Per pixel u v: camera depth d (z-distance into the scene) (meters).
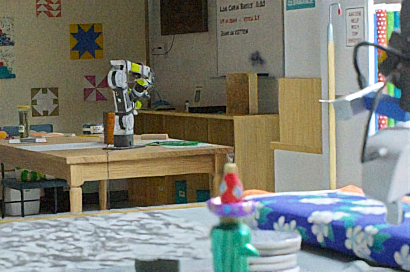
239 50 8.010
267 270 1.295
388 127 1.310
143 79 5.797
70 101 9.233
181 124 8.459
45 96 9.155
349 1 3.856
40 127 7.357
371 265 1.445
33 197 8.845
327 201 1.697
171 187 8.465
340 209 1.608
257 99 7.829
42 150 5.692
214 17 8.383
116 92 5.598
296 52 4.252
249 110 7.458
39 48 9.115
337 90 3.959
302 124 4.205
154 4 9.421
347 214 1.555
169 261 1.414
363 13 3.776
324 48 4.023
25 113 6.696
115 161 5.353
